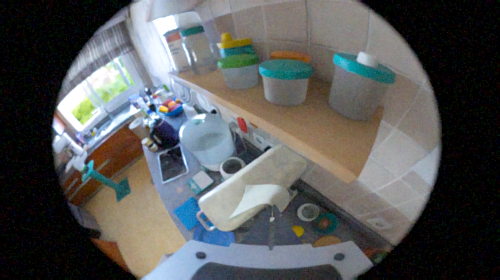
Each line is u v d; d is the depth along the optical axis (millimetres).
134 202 1392
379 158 197
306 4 110
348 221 388
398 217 175
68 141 678
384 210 223
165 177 723
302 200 558
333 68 177
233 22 238
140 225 1146
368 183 250
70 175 914
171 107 1070
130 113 1489
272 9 154
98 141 1224
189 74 326
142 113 1098
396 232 180
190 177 721
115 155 1551
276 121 143
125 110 1662
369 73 77
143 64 1530
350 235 373
